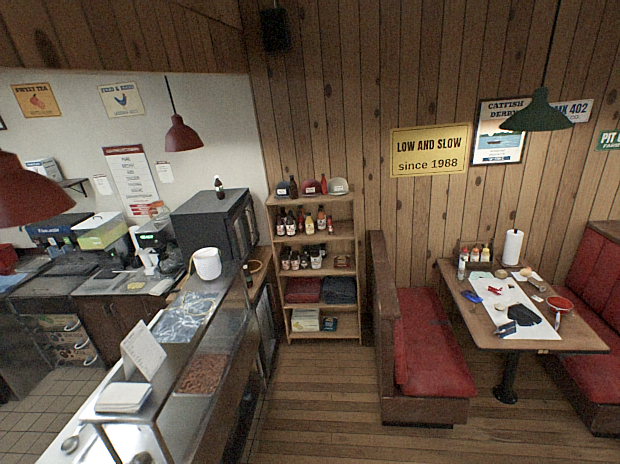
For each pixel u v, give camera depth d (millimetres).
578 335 2009
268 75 2451
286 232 2789
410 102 2426
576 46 2175
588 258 2631
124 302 2745
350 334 3059
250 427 2258
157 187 2969
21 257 3457
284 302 2995
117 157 2875
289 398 2644
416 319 2688
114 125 2756
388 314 1881
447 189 2685
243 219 2593
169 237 2733
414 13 2187
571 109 2336
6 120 2843
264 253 2964
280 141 2660
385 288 2105
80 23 949
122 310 2789
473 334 2094
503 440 2202
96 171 2965
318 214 2704
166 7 1399
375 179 2713
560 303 2236
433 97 2395
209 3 1795
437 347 2395
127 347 1282
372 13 2212
